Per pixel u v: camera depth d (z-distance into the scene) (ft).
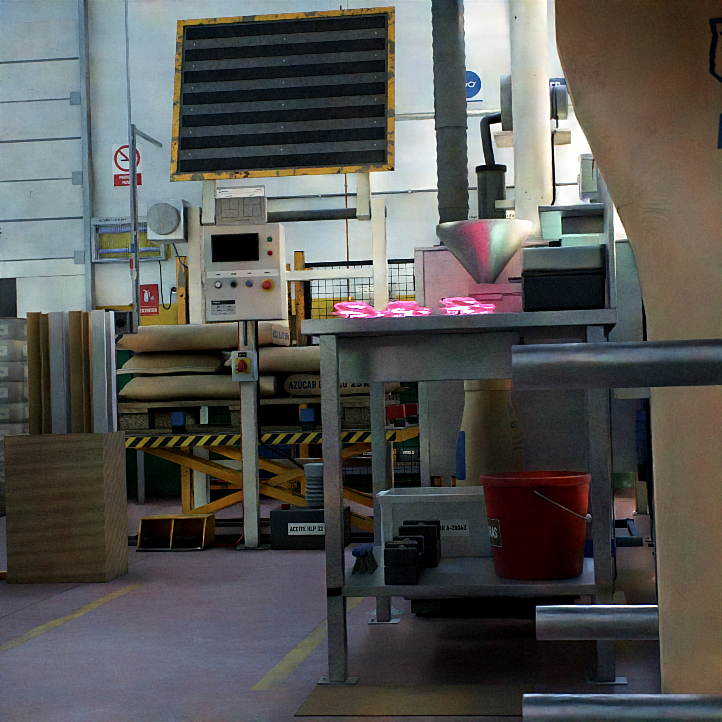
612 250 10.925
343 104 25.577
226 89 25.984
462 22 24.650
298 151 25.452
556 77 31.370
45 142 32.711
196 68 26.185
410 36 31.824
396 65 31.855
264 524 24.538
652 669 11.433
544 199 24.258
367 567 12.209
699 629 2.423
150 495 32.458
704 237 2.383
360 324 11.180
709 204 2.390
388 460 25.278
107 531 17.819
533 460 15.858
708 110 2.468
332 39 25.958
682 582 2.464
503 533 11.374
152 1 32.643
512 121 25.183
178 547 21.167
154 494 32.445
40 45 32.765
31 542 17.848
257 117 25.731
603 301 11.046
